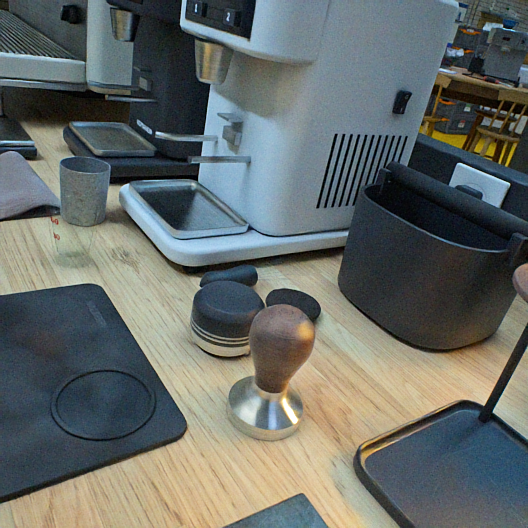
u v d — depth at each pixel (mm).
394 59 553
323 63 503
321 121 539
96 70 889
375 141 600
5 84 842
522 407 449
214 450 344
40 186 637
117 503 296
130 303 478
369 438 381
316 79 509
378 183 565
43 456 309
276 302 505
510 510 339
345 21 494
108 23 860
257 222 585
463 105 7187
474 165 704
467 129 7508
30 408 340
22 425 327
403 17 531
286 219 581
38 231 569
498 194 670
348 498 330
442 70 3434
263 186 565
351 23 499
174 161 773
